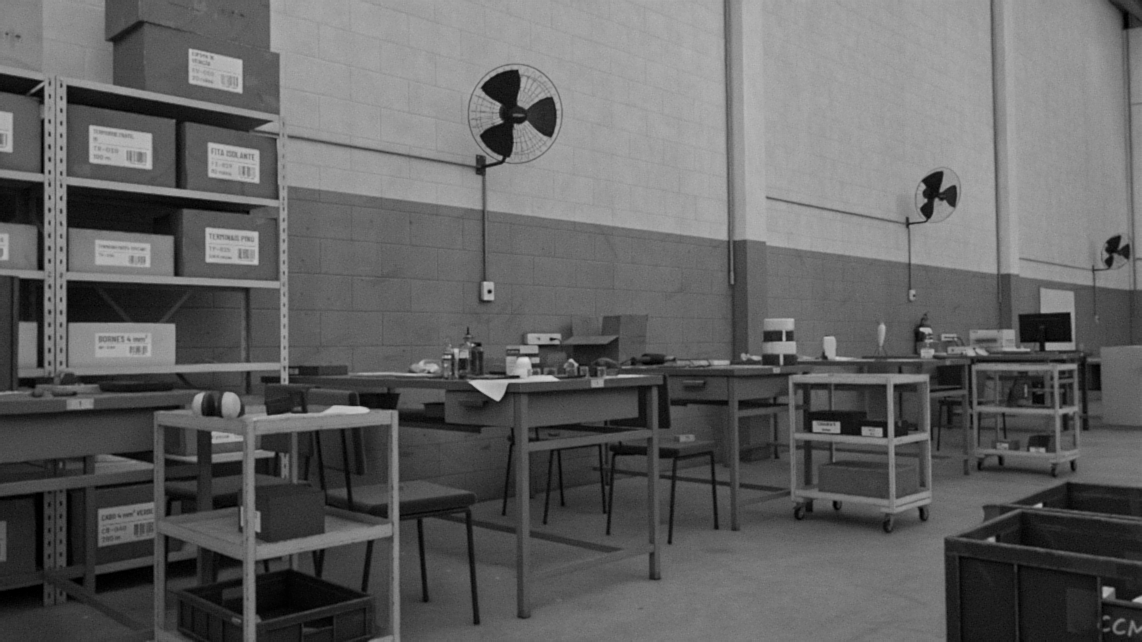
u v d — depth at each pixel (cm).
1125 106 1652.6
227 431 237.4
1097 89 1542.5
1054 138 1381.6
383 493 323.6
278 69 433.0
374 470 529.6
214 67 411.0
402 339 545.8
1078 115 1466.4
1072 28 1457.4
